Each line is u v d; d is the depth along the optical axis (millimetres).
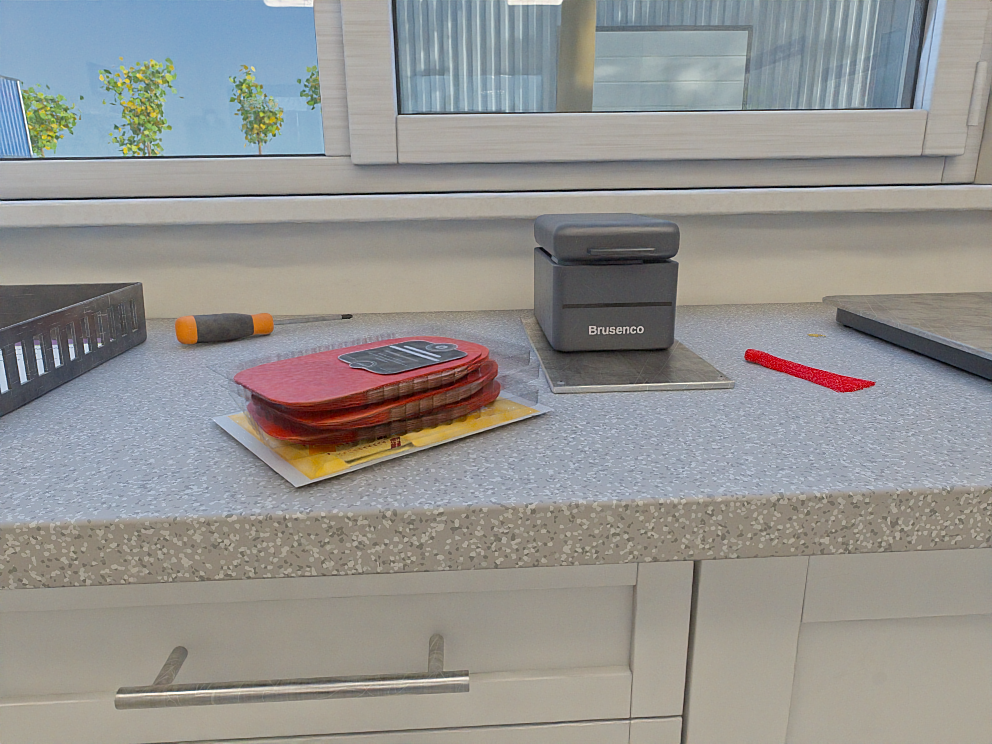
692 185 958
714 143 922
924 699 476
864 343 695
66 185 914
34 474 412
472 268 889
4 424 499
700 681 452
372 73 876
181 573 365
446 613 436
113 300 677
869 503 376
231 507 367
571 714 454
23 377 588
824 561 431
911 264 918
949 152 942
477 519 366
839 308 769
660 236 624
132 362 666
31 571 360
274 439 442
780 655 449
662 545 376
